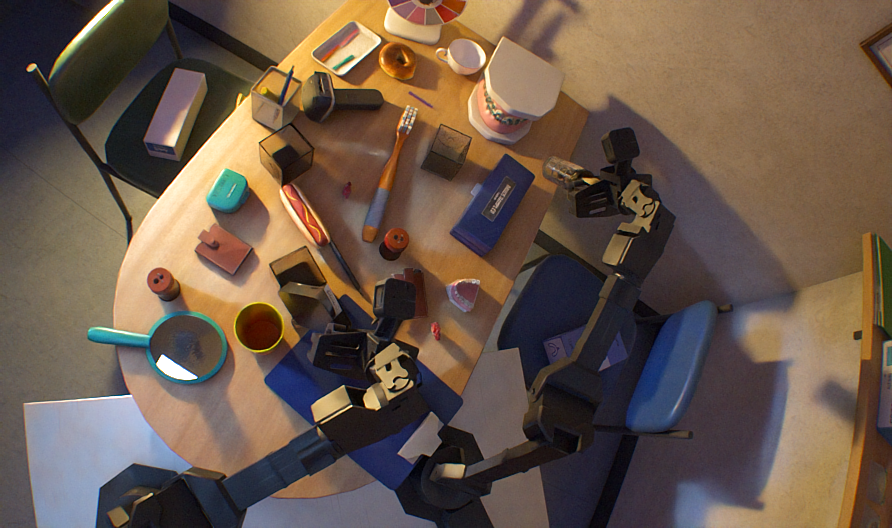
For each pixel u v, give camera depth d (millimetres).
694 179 1276
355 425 475
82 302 1299
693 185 1297
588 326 630
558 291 1363
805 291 1385
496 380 1031
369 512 862
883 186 934
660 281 1791
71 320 1271
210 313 785
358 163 965
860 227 1075
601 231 1704
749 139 1065
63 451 683
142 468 726
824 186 1045
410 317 566
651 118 1174
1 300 1185
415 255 956
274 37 1540
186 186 823
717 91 1002
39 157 1336
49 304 1252
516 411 1029
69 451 687
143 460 738
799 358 1277
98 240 1364
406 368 545
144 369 718
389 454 831
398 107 1036
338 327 600
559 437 600
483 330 966
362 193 950
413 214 979
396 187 981
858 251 1143
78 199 1365
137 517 401
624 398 1936
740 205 1264
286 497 749
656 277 1781
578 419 612
